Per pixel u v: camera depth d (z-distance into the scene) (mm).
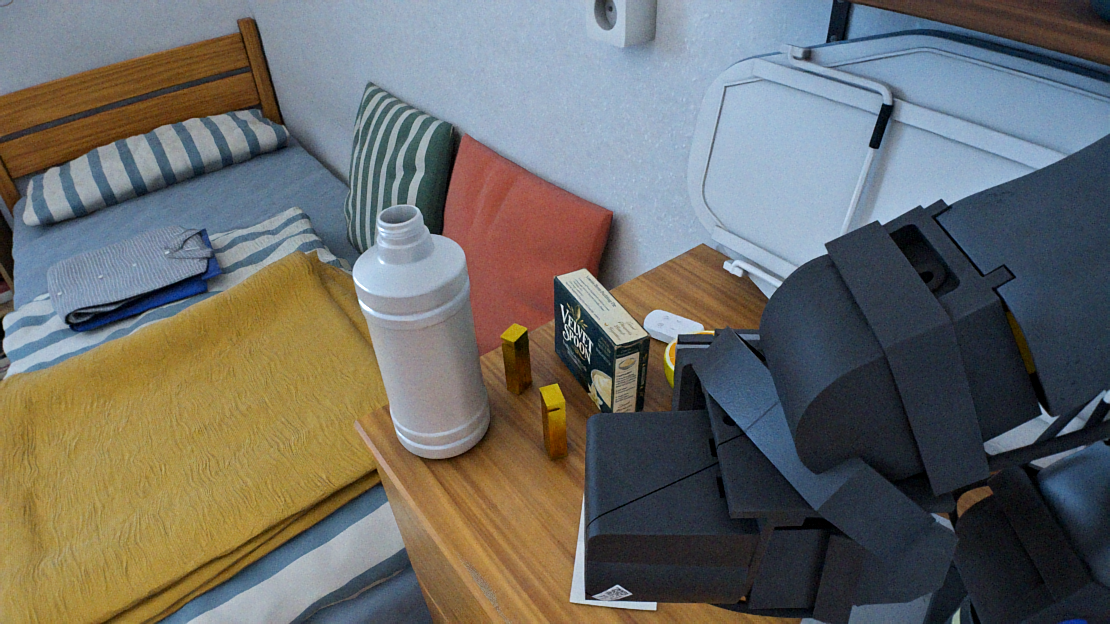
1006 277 155
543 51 892
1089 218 152
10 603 624
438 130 1173
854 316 180
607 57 792
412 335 434
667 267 731
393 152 1252
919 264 188
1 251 1711
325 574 754
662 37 705
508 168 1022
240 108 2217
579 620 408
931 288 178
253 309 1051
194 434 861
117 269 1201
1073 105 389
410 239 418
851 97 509
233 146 1883
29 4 1709
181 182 1870
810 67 523
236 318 1036
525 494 490
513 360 551
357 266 439
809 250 581
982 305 155
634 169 839
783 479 204
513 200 985
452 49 1097
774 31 589
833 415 179
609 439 239
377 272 424
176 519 738
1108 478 242
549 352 621
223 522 736
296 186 1797
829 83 522
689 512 212
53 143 1884
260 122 2034
